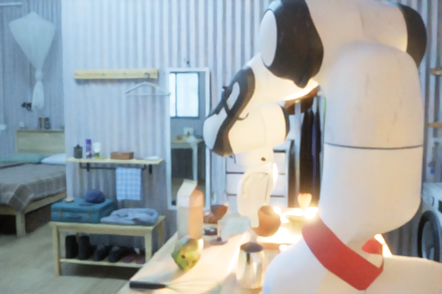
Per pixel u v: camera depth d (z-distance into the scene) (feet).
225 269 4.680
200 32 11.904
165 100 12.240
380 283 1.597
